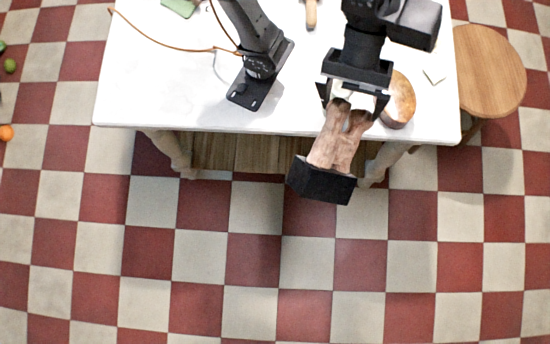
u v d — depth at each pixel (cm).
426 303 166.9
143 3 102.7
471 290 167.5
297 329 165.7
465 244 171.3
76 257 171.8
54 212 175.5
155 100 97.5
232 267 170.7
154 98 97.6
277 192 176.4
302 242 172.4
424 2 55.7
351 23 60.0
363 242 172.1
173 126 96.6
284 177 177.5
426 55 99.1
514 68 127.6
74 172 178.8
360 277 169.4
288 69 98.6
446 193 175.5
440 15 55.6
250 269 170.5
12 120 184.0
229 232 174.0
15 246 172.7
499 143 179.6
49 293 168.8
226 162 158.4
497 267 169.1
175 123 96.4
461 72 127.3
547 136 180.1
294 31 100.6
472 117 159.3
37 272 170.5
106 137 181.7
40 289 169.1
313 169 71.7
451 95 97.2
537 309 164.9
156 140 126.1
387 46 99.6
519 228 172.1
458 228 172.6
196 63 99.2
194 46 100.0
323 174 72.7
